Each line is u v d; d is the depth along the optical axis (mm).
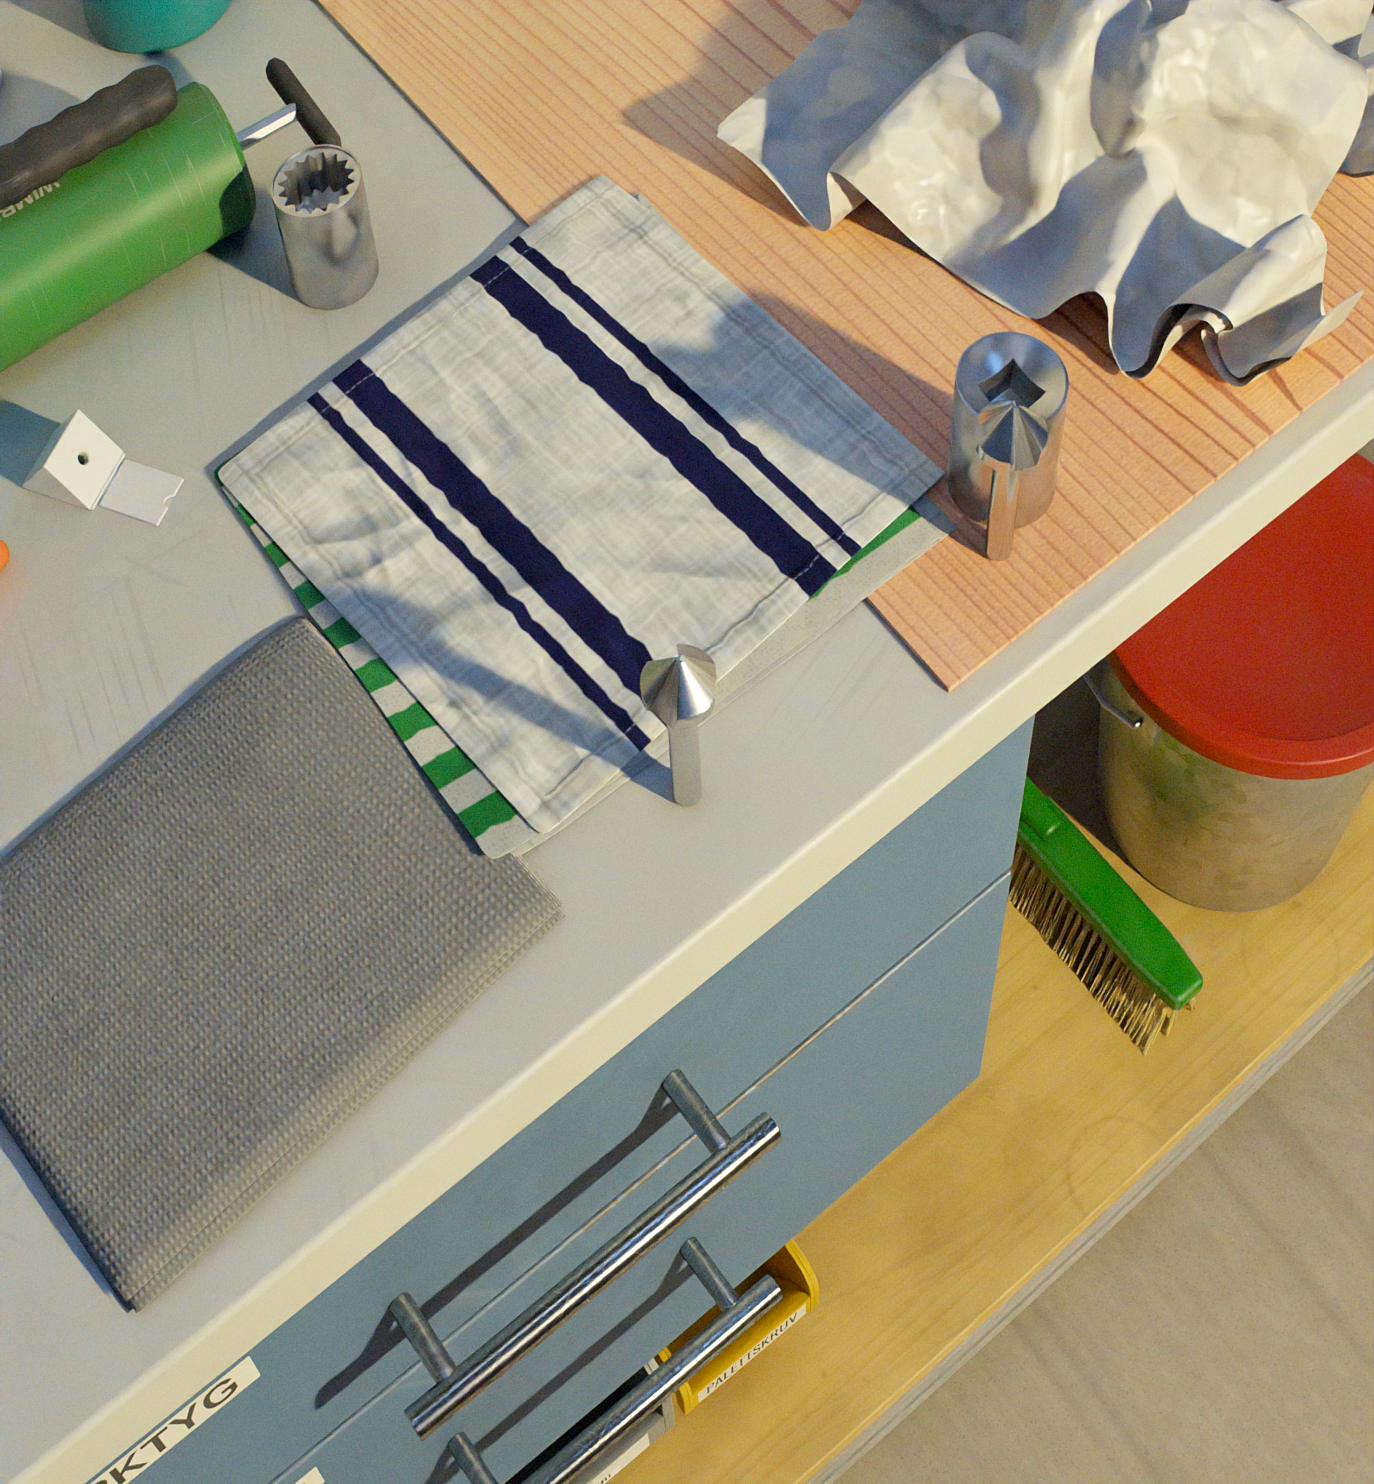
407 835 696
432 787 705
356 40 873
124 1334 627
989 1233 1367
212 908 685
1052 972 1448
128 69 876
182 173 779
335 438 773
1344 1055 1631
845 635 732
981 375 722
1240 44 755
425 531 752
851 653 728
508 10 878
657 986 684
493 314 797
